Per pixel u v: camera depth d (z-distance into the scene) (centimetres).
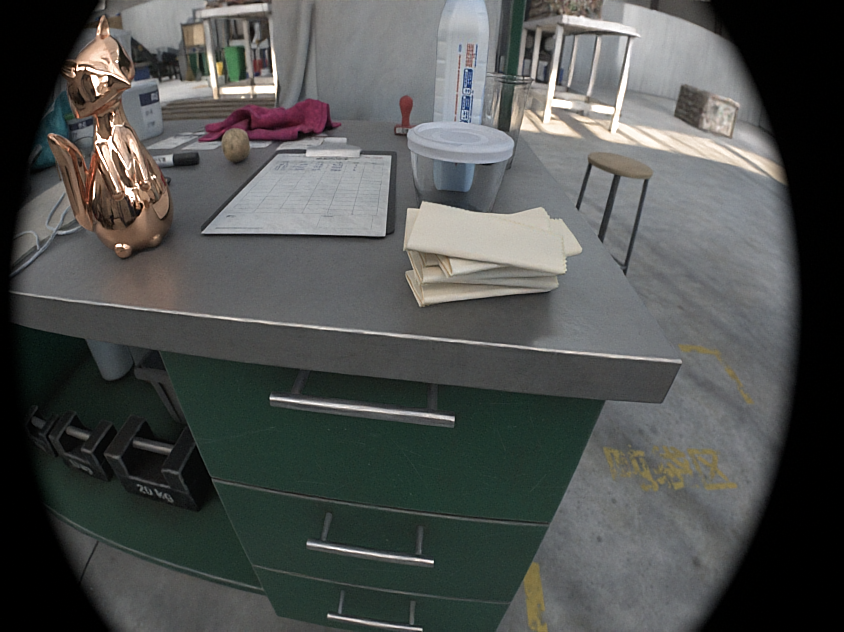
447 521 45.1
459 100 43.8
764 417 129.5
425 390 34.3
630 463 117.1
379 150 66.6
